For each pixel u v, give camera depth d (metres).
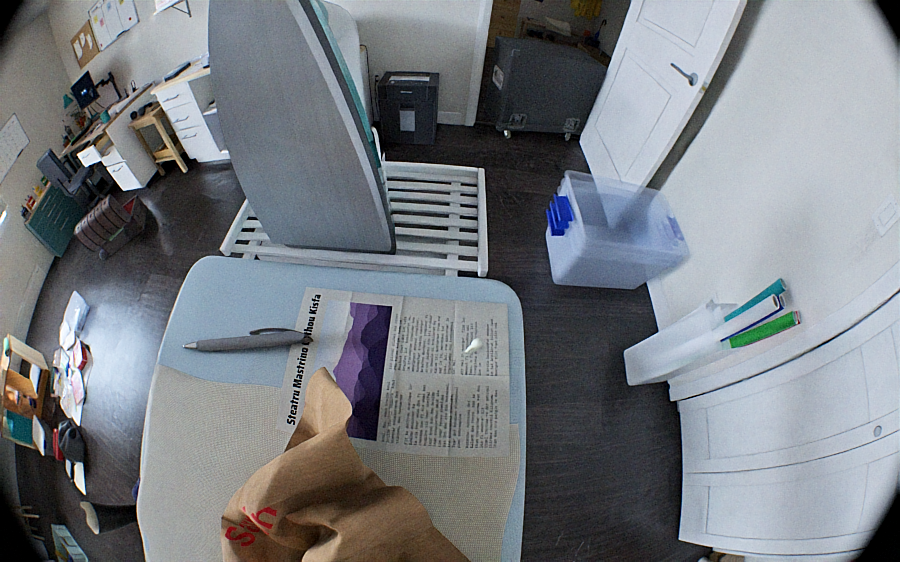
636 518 0.733
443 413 0.196
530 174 1.700
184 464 0.139
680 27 0.705
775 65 0.386
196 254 1.245
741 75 0.574
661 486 0.799
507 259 1.358
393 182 0.340
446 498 0.162
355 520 0.108
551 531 0.741
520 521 0.155
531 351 1.131
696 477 0.716
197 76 1.035
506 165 1.726
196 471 0.140
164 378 0.175
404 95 1.462
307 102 0.128
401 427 0.188
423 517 0.128
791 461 0.305
